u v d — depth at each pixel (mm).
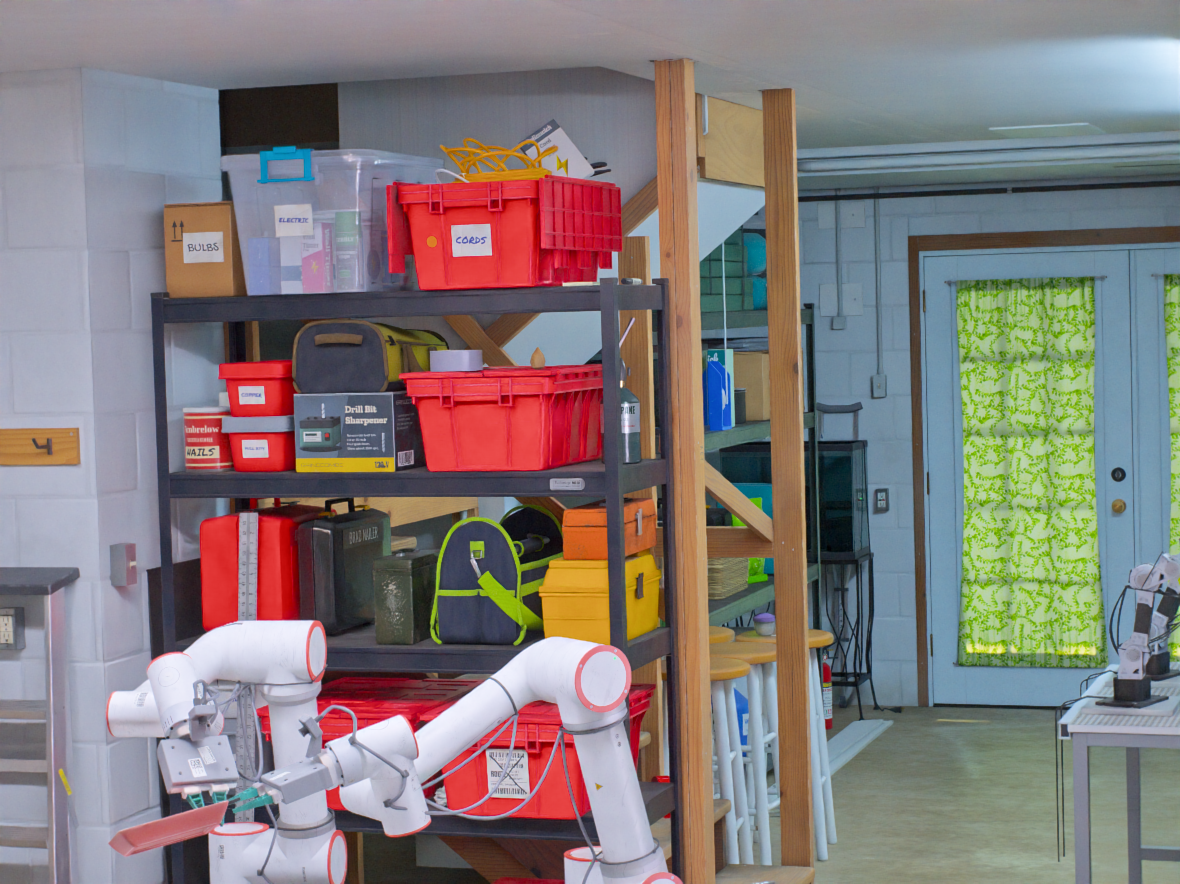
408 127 7664
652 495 7433
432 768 4292
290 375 6224
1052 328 11085
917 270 11273
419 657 6094
